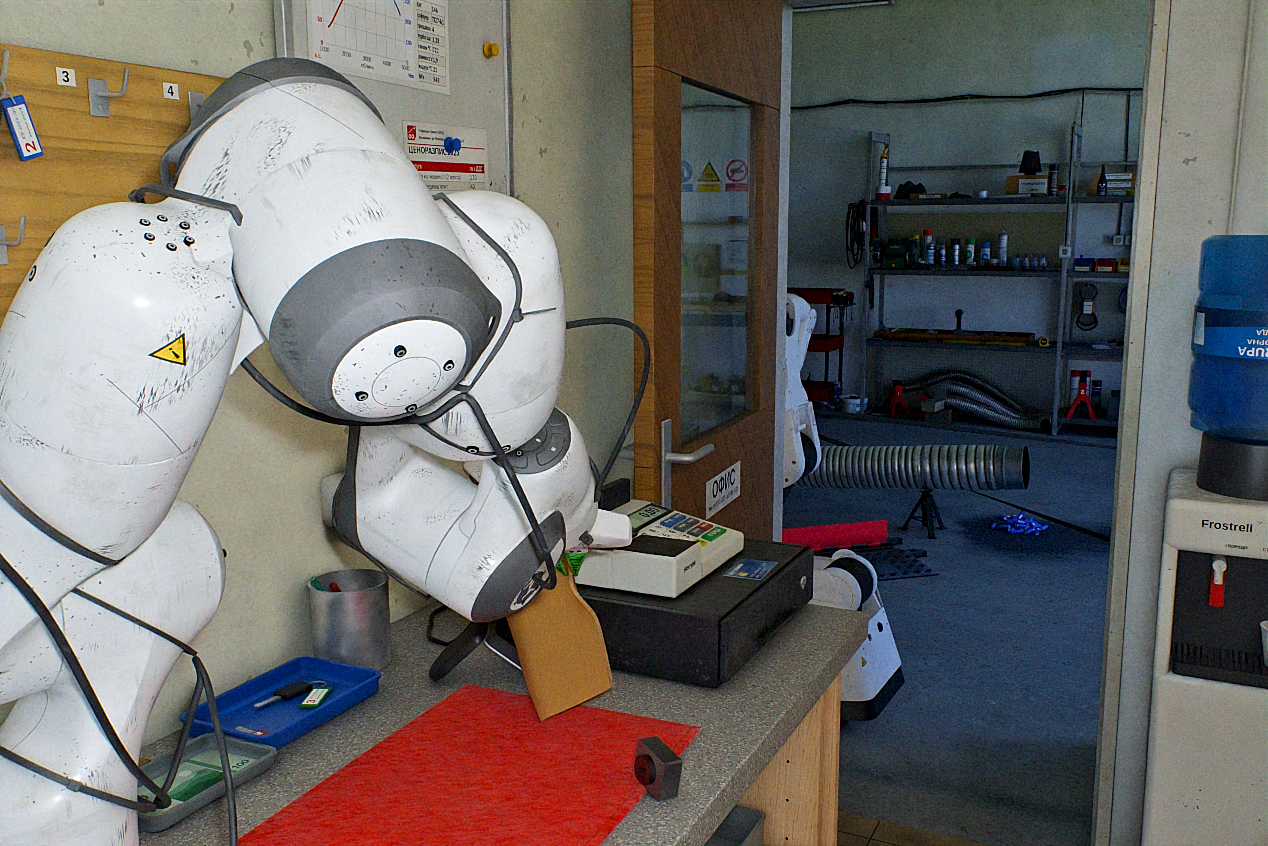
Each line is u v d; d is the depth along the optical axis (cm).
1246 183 228.8
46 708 71.9
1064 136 822.2
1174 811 221.2
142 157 119.5
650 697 138.8
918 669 380.8
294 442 144.8
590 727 129.6
